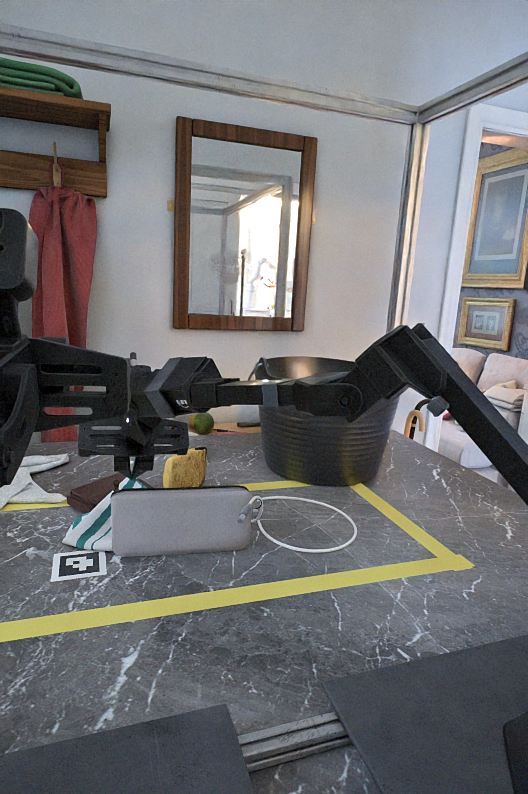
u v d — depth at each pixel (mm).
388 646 576
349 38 1670
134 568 701
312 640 579
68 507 872
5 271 274
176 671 522
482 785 391
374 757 410
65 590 645
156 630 581
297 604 642
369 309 1923
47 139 1469
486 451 381
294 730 439
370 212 1834
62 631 571
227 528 748
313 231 1783
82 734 445
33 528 795
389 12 1691
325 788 409
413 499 985
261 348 1823
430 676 499
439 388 390
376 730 435
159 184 1591
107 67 1034
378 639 586
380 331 1960
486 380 3472
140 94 1517
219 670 527
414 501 976
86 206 1511
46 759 393
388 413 1010
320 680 521
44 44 991
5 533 775
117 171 1545
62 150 1487
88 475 1015
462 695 478
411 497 994
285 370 1223
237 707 482
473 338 4031
